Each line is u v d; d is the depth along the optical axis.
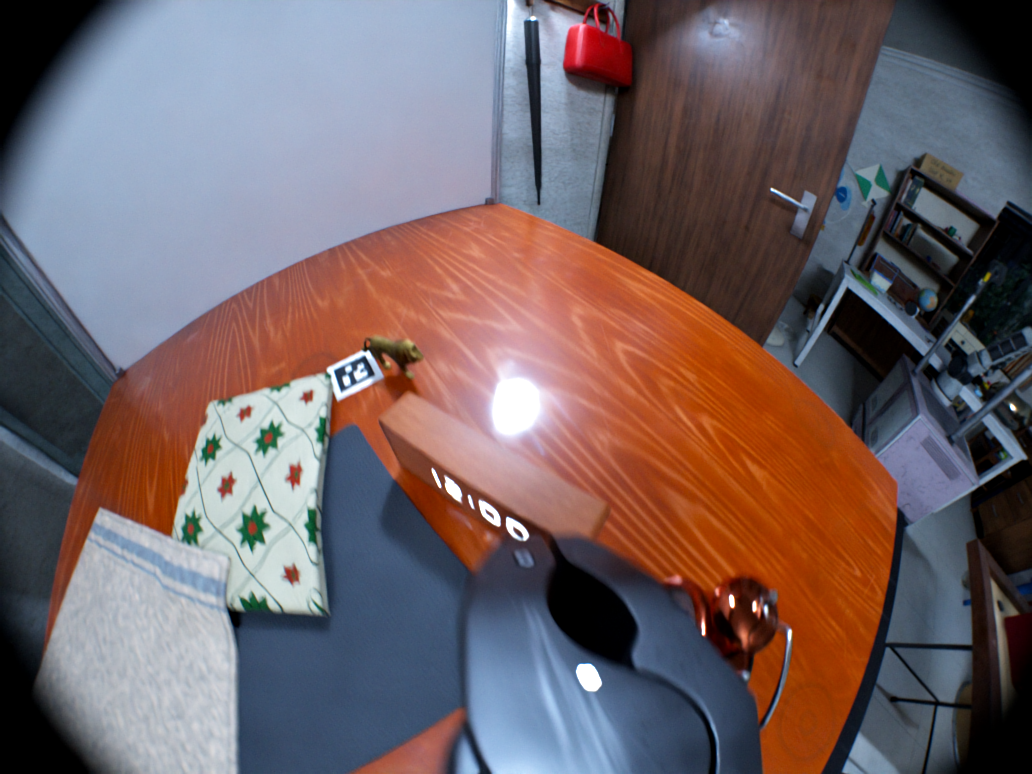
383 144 0.521
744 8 0.275
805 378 1.571
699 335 0.435
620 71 0.664
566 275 0.520
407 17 0.299
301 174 0.448
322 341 0.387
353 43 0.292
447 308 0.439
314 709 0.116
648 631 0.063
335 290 0.478
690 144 0.757
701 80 0.559
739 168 0.673
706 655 0.051
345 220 0.596
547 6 0.455
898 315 0.899
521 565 0.098
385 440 0.293
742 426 0.324
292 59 0.246
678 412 0.334
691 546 0.234
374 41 0.312
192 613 0.123
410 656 0.166
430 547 0.227
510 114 0.737
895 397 0.836
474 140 0.645
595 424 0.319
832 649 0.134
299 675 0.133
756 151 0.589
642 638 0.061
